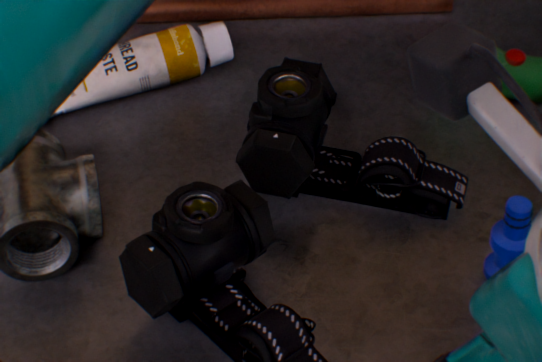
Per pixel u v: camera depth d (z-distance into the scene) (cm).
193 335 87.4
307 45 105.9
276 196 95.4
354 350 86.9
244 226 86.5
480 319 56.6
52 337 87.0
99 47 32.0
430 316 88.8
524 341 54.9
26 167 90.1
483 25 108.0
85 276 90.3
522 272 53.4
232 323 87.1
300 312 88.8
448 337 87.7
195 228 84.3
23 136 30.5
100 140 98.6
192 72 101.0
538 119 53.9
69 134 99.0
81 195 89.3
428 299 89.7
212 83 102.9
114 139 98.7
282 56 105.0
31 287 89.6
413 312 89.0
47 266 89.6
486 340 59.2
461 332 88.0
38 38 29.6
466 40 56.0
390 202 94.1
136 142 98.6
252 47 105.6
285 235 93.1
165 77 100.6
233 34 106.6
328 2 107.2
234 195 87.5
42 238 91.4
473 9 109.3
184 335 87.3
